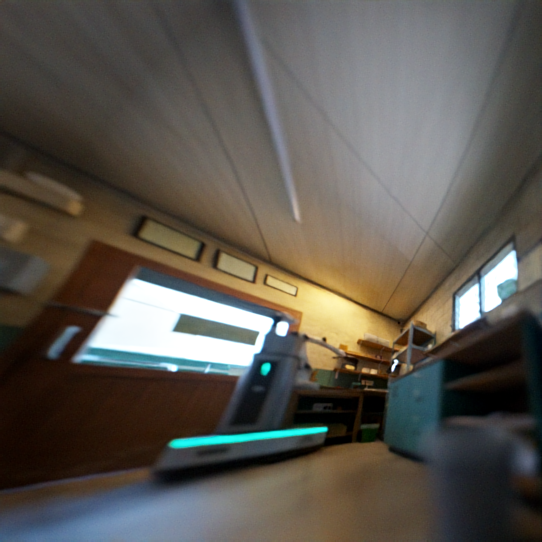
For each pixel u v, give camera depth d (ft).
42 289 5.602
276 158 5.152
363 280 8.377
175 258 6.597
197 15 4.057
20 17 4.585
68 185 6.119
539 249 4.249
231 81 4.441
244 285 7.261
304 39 3.955
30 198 5.798
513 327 2.252
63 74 4.960
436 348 6.209
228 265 7.145
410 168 4.940
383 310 10.579
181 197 6.326
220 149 5.247
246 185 5.735
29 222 5.756
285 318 5.709
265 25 3.955
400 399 4.689
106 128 5.446
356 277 8.227
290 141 4.872
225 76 4.416
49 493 4.521
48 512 3.383
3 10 4.583
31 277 5.505
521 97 4.172
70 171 6.180
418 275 8.026
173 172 5.846
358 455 4.603
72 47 4.667
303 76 4.204
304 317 8.162
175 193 6.267
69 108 5.334
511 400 4.144
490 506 1.056
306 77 4.205
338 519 1.780
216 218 6.659
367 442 6.901
